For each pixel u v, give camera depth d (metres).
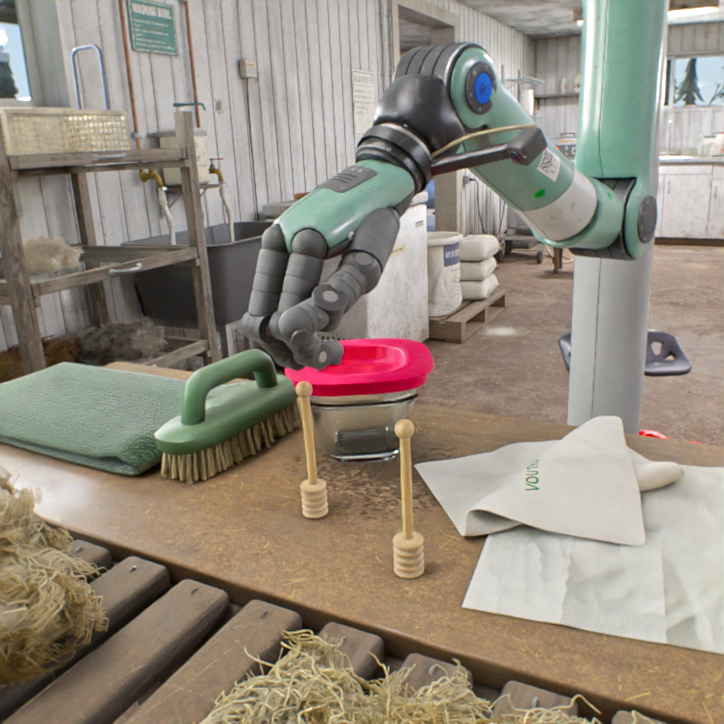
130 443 0.611
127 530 0.519
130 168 2.163
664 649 0.369
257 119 3.296
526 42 7.292
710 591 0.412
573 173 0.682
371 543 0.488
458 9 5.462
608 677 0.352
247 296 2.547
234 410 0.627
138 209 2.683
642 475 0.529
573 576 0.433
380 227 0.470
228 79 3.069
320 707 0.249
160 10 2.656
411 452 0.631
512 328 4.124
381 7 4.256
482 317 4.207
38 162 1.611
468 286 4.286
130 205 2.644
